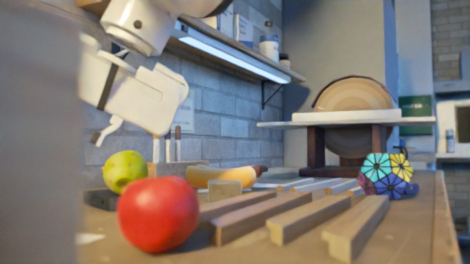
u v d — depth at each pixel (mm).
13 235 78
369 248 314
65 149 88
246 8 1520
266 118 1669
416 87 3466
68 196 89
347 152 1246
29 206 81
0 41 77
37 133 83
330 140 1272
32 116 82
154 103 538
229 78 1376
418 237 352
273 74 1388
